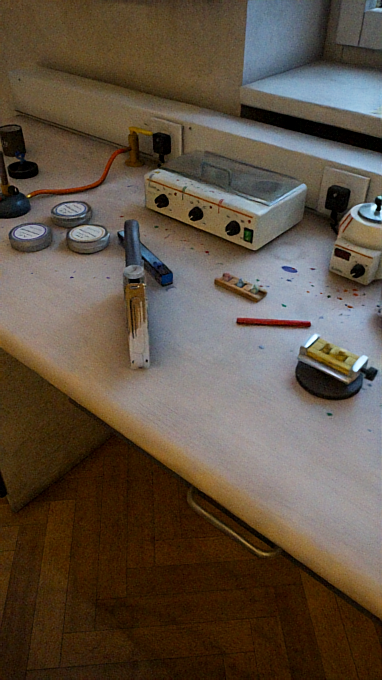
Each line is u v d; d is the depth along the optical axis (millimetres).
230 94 1124
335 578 478
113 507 1456
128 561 1337
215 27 1072
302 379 640
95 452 1600
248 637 1201
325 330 728
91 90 1253
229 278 807
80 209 964
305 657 1170
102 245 886
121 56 1267
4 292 793
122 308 764
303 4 1140
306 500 521
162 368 666
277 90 1060
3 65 1576
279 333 722
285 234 937
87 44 1319
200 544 1374
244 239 874
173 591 1280
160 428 591
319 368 625
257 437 582
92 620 1227
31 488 1444
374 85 1094
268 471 547
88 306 767
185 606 1253
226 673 1145
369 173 890
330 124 998
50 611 1242
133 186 1090
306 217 988
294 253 887
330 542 487
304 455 563
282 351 693
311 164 951
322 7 1198
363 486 534
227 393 633
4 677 1136
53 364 675
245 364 673
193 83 1171
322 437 582
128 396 628
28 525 1412
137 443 607
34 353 693
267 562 1337
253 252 888
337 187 914
